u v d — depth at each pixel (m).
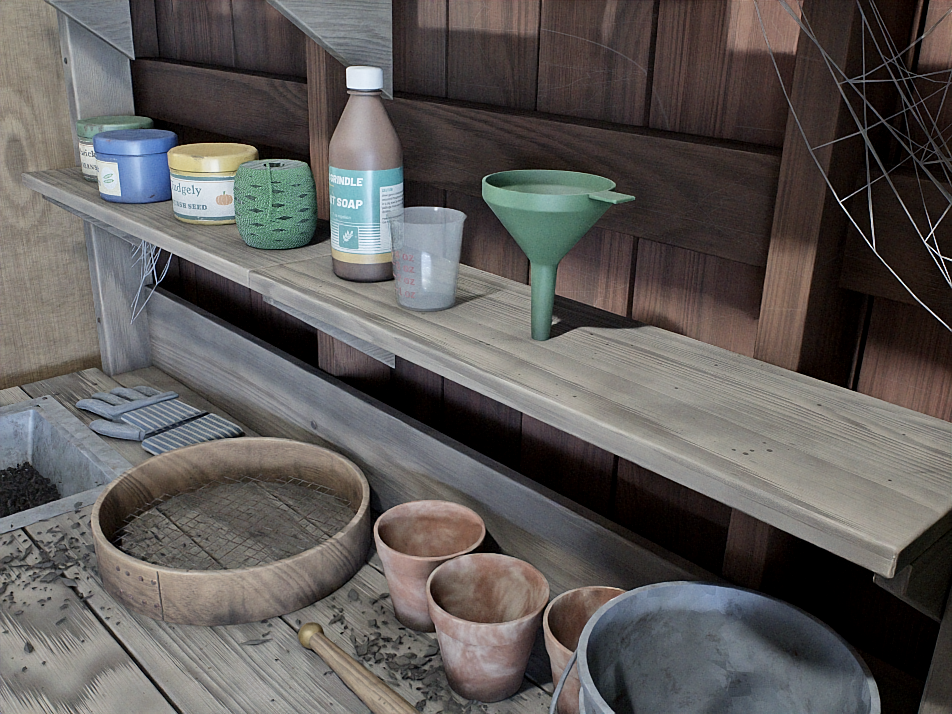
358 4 0.904
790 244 0.678
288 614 0.958
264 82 1.230
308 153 1.193
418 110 1.015
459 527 0.973
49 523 1.105
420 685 0.865
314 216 0.988
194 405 1.426
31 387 1.474
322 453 1.166
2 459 1.370
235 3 1.326
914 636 0.778
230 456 1.189
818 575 0.841
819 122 0.640
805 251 0.671
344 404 1.144
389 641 0.922
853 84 0.632
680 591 0.715
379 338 0.767
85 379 1.508
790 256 0.680
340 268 0.878
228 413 1.393
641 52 0.840
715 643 0.727
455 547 0.979
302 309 0.847
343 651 0.870
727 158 0.750
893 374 0.739
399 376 1.242
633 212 0.833
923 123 0.677
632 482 0.977
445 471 1.021
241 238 1.019
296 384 1.220
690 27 0.800
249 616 0.939
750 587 0.778
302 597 0.961
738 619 0.715
